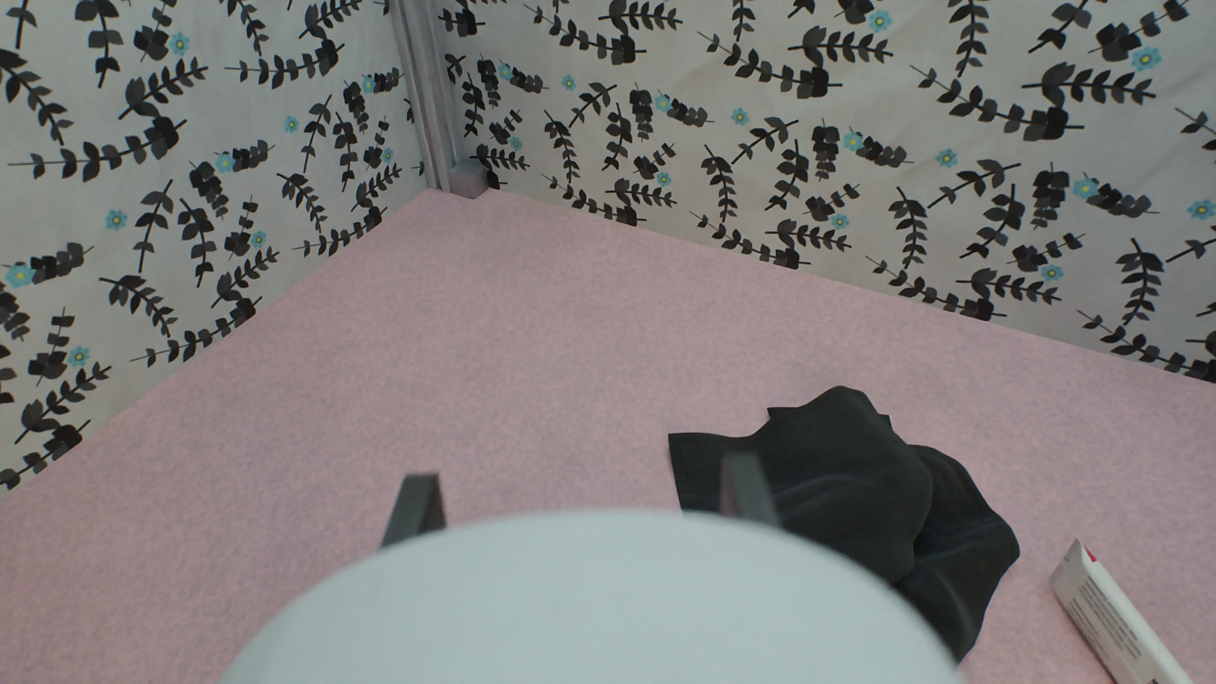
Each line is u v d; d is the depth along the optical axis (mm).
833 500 440
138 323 554
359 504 494
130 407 567
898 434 527
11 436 498
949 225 579
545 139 720
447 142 768
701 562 62
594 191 729
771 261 680
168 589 451
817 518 434
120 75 491
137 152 516
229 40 550
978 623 417
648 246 707
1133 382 558
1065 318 580
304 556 466
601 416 547
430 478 98
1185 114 464
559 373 582
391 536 88
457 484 505
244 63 566
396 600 60
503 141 747
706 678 51
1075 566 409
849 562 422
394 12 676
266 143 605
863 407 512
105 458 530
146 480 514
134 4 485
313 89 629
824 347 596
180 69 525
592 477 506
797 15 539
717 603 58
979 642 414
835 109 567
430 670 53
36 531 485
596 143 693
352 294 664
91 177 494
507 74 694
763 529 86
